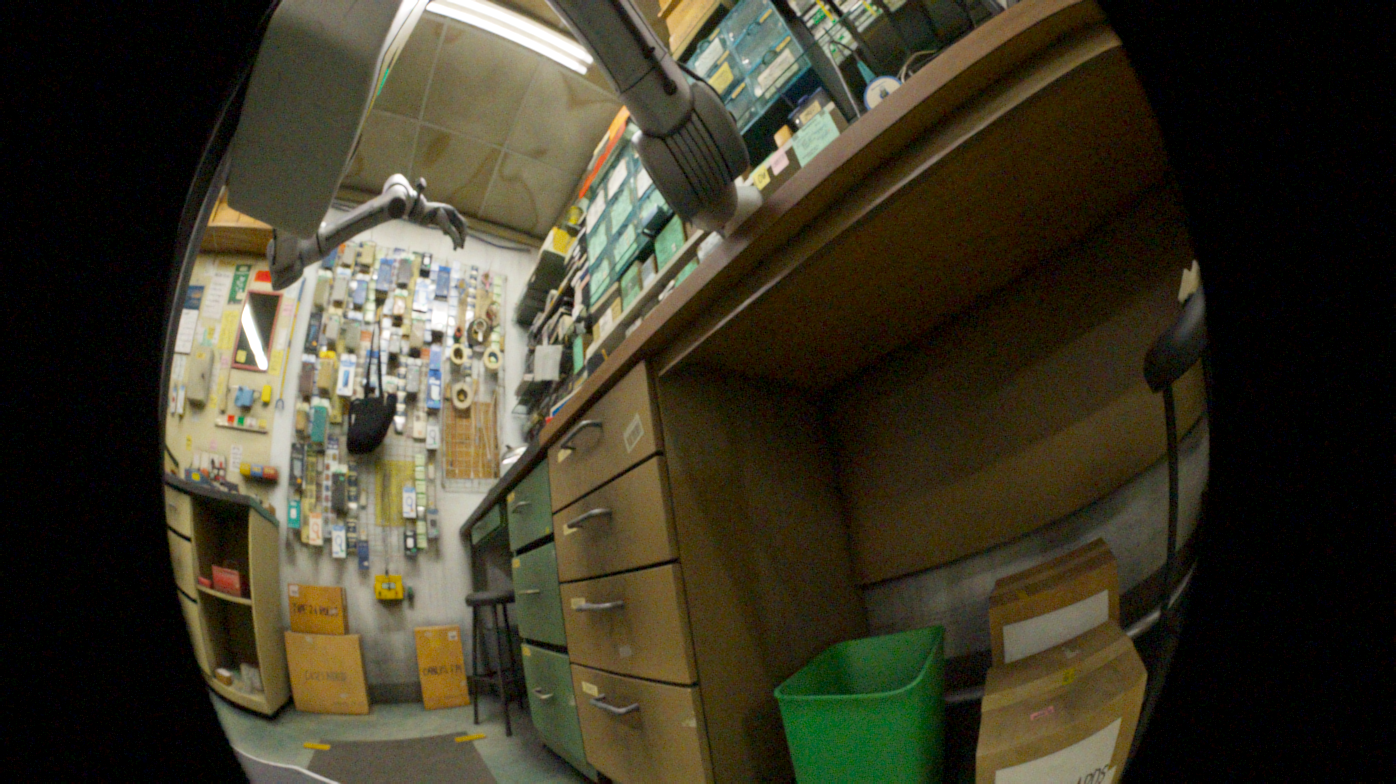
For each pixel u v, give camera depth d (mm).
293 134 185
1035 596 434
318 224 284
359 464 1580
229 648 648
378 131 1592
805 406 952
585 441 764
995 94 249
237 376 1075
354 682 1115
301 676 919
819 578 784
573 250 1980
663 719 537
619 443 667
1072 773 159
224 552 812
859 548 898
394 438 1759
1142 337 373
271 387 1255
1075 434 516
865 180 374
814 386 952
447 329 2127
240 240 1052
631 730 599
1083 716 176
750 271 500
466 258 2356
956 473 728
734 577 616
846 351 798
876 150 342
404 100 1526
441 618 1673
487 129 1928
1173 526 156
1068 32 150
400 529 1659
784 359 771
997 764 239
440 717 1250
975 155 342
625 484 646
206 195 103
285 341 1358
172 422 542
